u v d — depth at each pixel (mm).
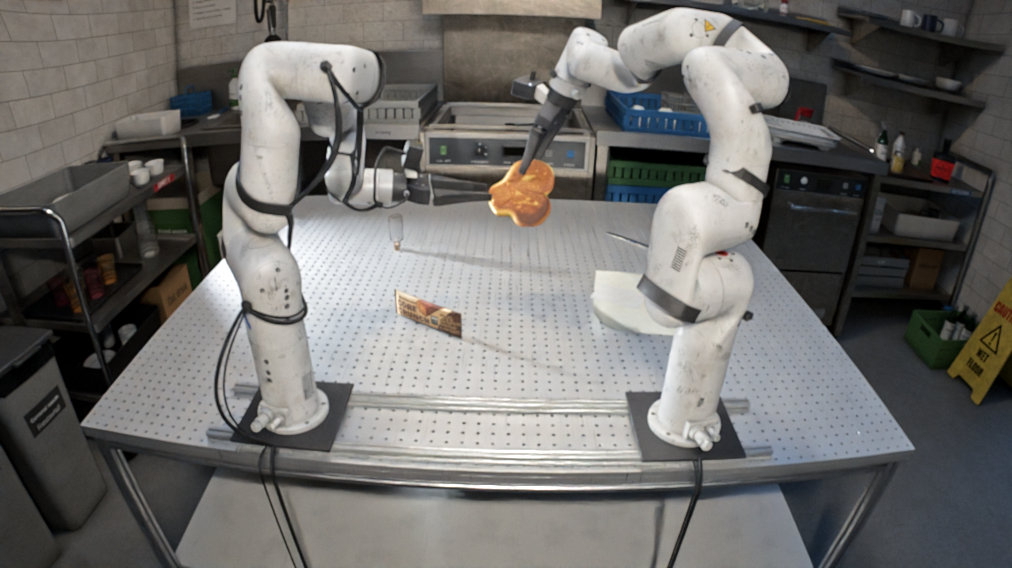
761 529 1317
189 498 1587
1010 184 2177
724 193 722
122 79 2169
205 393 1003
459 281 1454
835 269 2387
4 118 1546
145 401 960
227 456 885
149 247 2101
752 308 1374
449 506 1399
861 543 1482
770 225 2304
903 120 2675
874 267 2609
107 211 1638
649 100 2574
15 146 1599
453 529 1332
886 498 1639
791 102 2665
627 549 1284
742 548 1267
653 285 773
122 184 1719
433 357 1155
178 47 2585
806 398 1049
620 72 1014
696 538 1306
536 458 887
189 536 1209
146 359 1081
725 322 818
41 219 1369
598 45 1001
